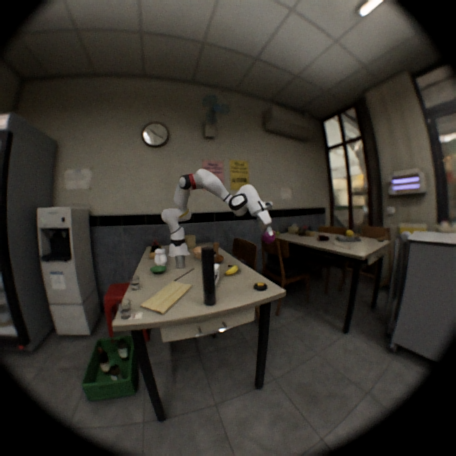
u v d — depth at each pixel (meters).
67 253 1.023
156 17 0.862
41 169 1.006
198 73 1.583
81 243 1.121
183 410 0.533
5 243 0.632
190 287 0.697
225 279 0.792
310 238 1.644
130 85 1.486
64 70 1.124
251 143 1.989
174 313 0.500
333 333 0.996
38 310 0.809
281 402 0.552
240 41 1.159
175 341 1.077
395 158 1.379
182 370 0.802
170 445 0.354
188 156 1.712
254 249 1.283
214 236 1.781
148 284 0.718
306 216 2.281
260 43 1.169
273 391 0.626
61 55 0.946
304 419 0.437
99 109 1.377
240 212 0.899
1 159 0.610
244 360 0.886
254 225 1.958
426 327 0.503
